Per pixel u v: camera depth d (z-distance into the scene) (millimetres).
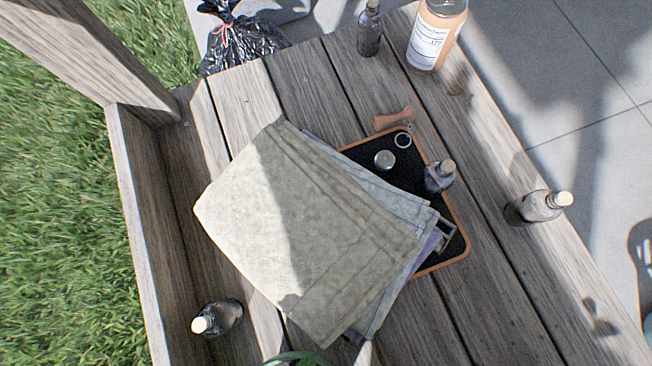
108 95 411
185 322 385
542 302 404
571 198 339
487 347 393
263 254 378
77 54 343
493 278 415
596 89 1398
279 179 403
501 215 438
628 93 1383
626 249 1202
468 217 440
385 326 407
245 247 384
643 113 1353
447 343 397
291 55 536
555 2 1543
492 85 1436
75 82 374
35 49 321
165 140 505
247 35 1105
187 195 476
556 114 1376
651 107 1358
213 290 433
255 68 533
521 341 393
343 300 350
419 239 389
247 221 391
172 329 354
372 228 381
